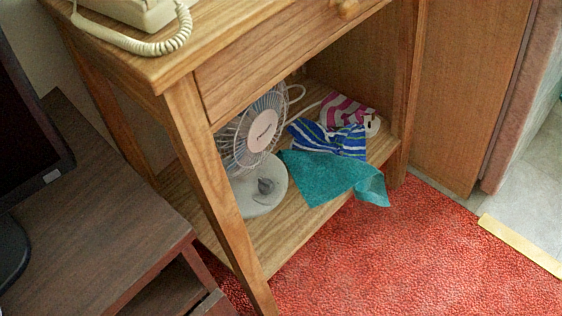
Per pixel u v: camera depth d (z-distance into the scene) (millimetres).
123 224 510
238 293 1034
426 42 895
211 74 455
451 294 1012
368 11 625
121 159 569
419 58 848
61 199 535
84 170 561
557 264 1031
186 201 950
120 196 534
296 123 1031
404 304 1005
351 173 936
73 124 614
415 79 887
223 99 491
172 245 494
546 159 1224
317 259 1080
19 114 383
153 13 395
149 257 485
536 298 989
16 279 459
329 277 1052
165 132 993
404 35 801
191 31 411
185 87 434
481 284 1021
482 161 1037
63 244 495
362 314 996
